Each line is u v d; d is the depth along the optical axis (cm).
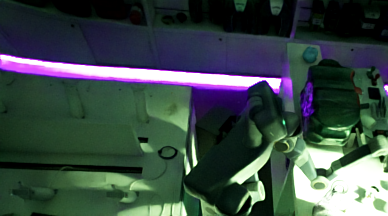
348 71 145.9
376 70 208.9
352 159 125.3
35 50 278.4
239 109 295.4
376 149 117.8
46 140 134.9
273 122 84.2
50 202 130.3
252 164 100.3
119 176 140.1
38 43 272.8
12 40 272.7
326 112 131.4
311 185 139.5
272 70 302.6
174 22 265.1
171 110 163.6
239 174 97.9
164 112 162.4
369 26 267.0
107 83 168.8
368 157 123.1
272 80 316.9
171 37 268.0
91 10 260.3
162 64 291.6
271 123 84.4
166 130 156.5
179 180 142.3
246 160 98.6
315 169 137.0
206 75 309.6
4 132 130.3
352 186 158.1
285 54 192.8
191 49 278.6
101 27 261.2
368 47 280.6
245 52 284.7
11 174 135.1
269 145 104.5
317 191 154.4
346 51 284.3
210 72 300.4
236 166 97.0
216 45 275.7
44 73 292.4
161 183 140.5
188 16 271.6
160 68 294.5
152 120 158.8
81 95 162.4
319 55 187.6
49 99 158.8
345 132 135.9
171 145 152.0
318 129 135.8
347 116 132.5
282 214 227.7
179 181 142.0
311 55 177.0
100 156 144.5
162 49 277.9
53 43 272.1
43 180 135.2
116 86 168.3
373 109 184.6
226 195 94.2
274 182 241.7
